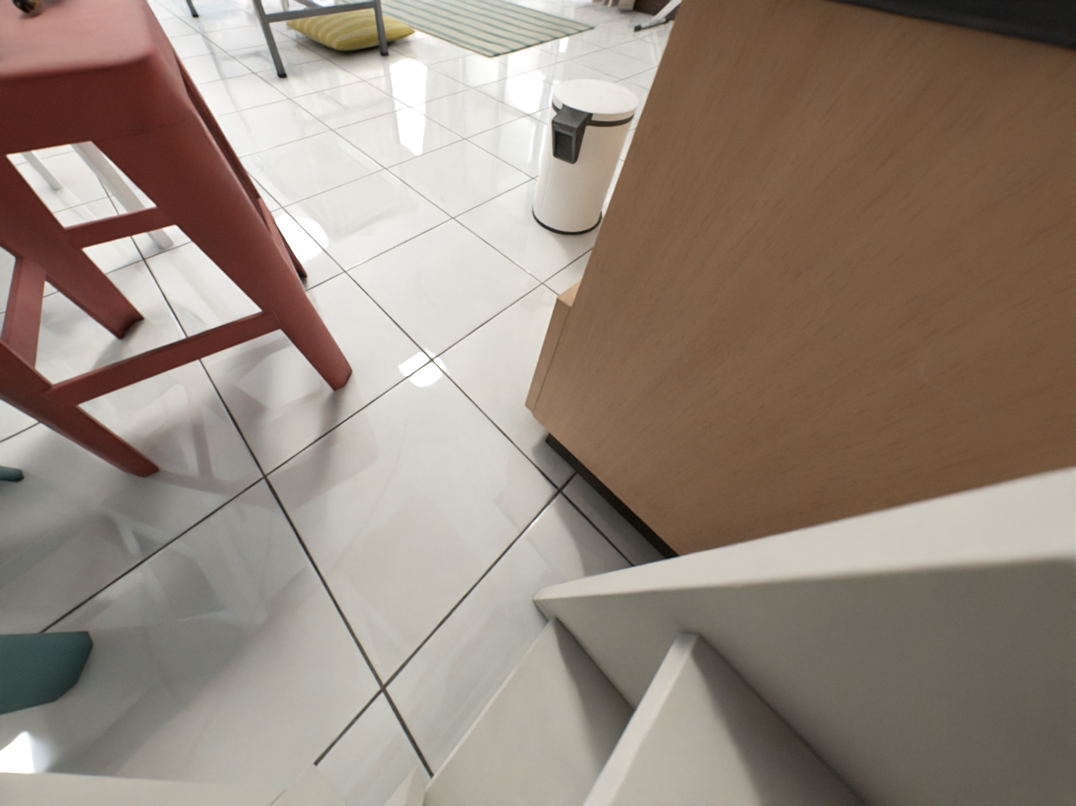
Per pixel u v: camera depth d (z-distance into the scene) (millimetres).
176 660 395
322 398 590
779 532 291
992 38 114
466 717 380
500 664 406
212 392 587
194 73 1363
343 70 1456
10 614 411
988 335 149
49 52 257
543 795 302
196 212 334
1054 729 63
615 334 309
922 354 168
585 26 2009
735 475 293
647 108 198
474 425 575
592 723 329
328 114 1212
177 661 394
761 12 148
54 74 240
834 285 178
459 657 408
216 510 485
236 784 345
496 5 2206
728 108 172
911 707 85
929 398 174
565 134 706
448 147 1117
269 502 494
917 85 129
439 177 1011
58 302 681
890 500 213
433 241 843
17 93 237
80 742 356
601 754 318
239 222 364
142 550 454
